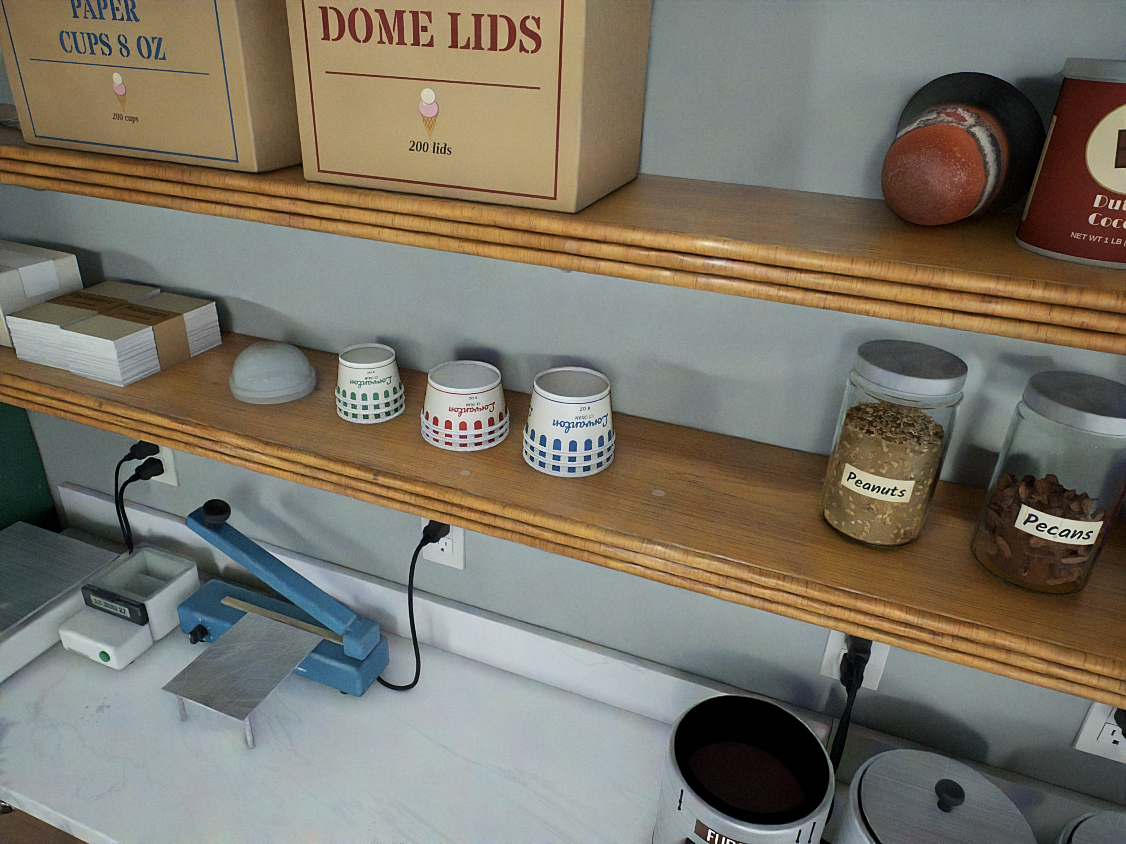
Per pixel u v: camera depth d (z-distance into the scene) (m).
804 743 0.859
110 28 0.716
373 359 0.892
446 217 0.649
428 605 1.189
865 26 0.697
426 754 1.047
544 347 0.952
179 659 1.179
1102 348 0.512
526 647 1.149
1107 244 0.545
